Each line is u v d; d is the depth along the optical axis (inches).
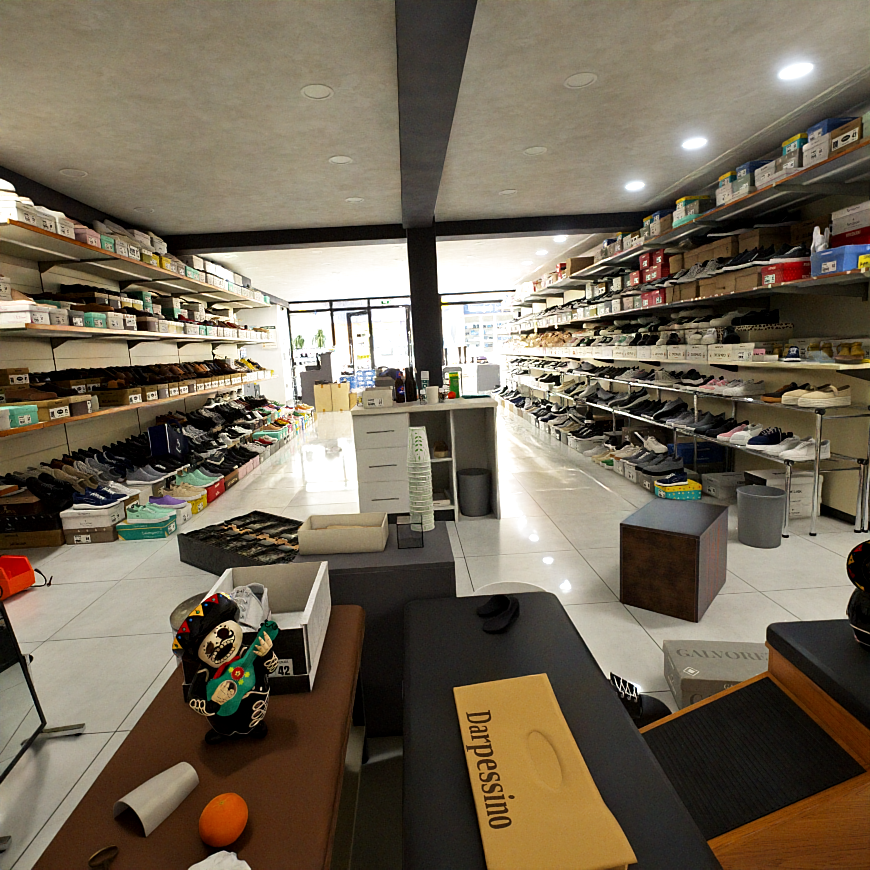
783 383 137.20
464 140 138.59
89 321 151.78
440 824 29.66
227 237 224.26
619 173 173.94
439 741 35.89
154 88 103.55
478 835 28.79
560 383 289.02
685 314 182.45
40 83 99.41
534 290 377.08
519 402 320.56
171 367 217.39
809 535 114.19
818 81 116.55
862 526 114.28
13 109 108.68
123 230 185.90
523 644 46.78
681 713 53.00
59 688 74.71
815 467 111.63
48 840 50.68
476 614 52.46
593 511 138.20
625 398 208.72
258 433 259.45
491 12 85.83
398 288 463.88
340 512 149.81
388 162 151.62
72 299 169.35
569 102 119.92
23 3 77.52
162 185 160.29
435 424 147.64
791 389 123.79
